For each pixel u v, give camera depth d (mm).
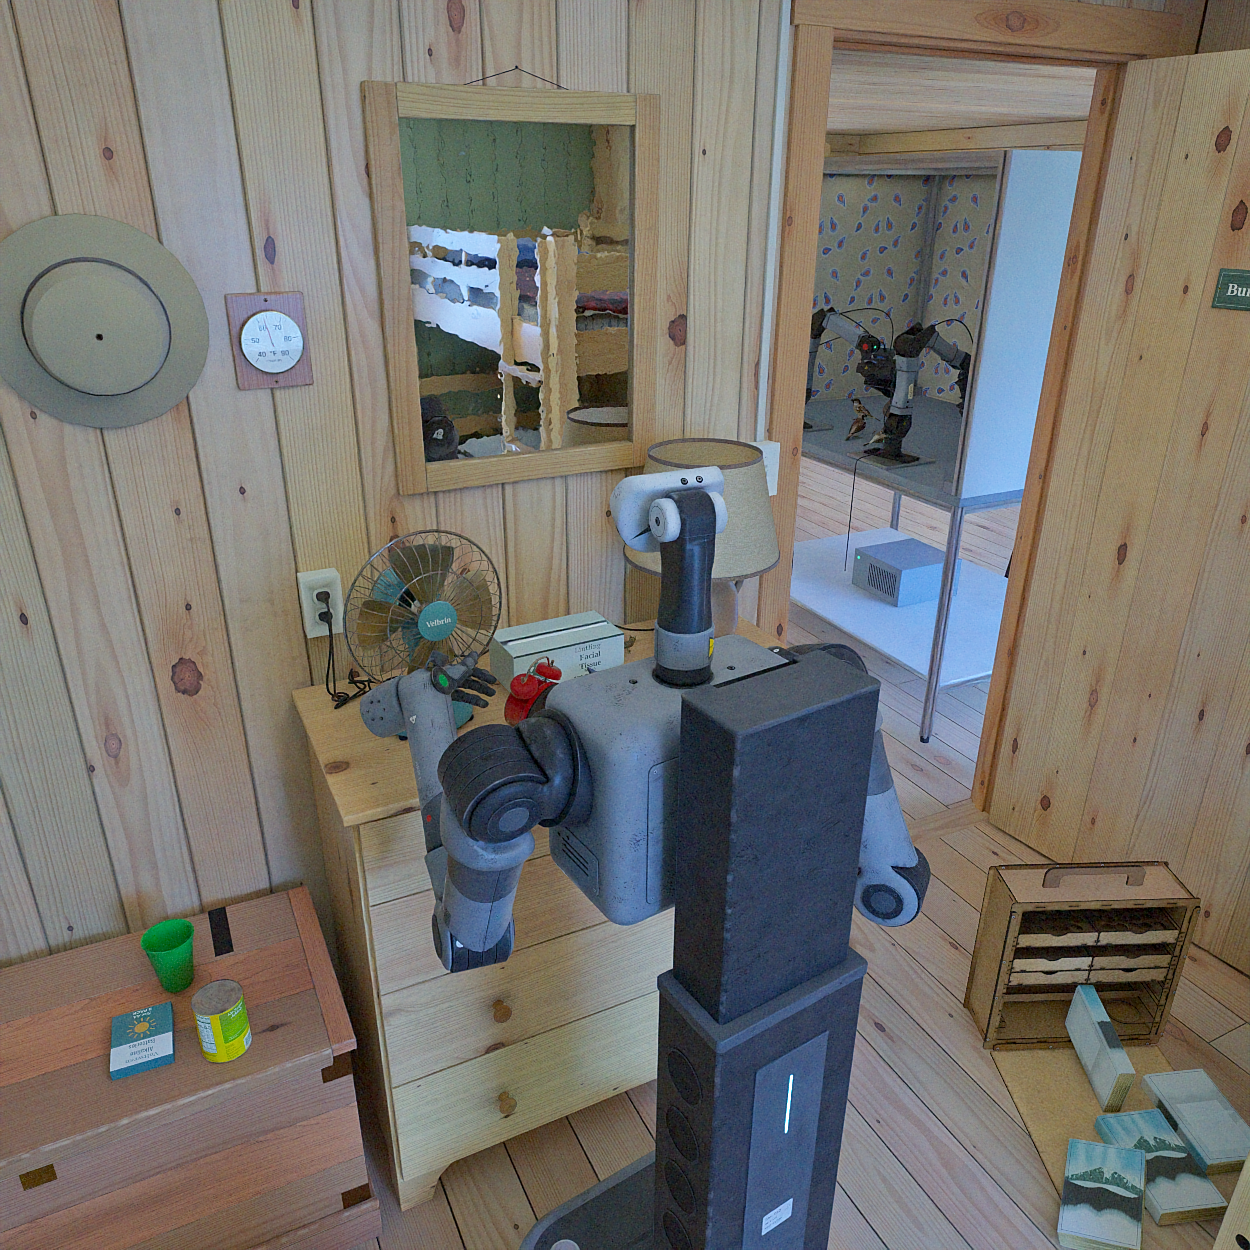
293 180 1542
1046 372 2569
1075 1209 1809
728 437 2075
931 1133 2001
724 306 1958
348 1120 1684
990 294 2798
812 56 1833
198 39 1423
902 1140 1986
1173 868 2497
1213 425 2182
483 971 1688
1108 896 2070
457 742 1020
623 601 2109
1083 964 2110
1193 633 2322
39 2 1331
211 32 1427
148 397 1533
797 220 1944
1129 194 2224
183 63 1426
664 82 1744
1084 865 2154
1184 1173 1880
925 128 7649
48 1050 1584
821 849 1001
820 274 4194
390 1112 1738
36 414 1503
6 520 1537
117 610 1659
